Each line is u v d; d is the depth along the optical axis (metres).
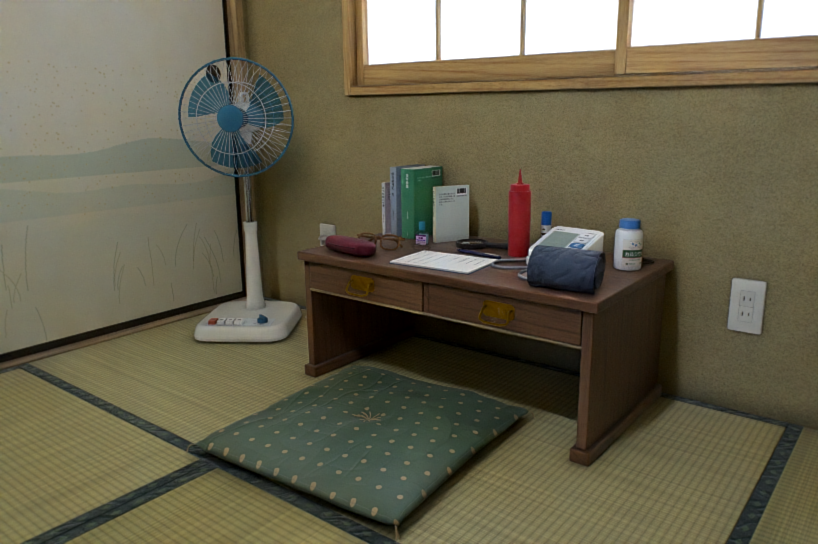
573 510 1.175
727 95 1.445
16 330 1.902
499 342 1.928
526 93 1.731
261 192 2.445
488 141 1.826
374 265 1.554
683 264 1.569
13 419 1.545
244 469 1.318
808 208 1.391
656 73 1.651
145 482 1.276
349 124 2.122
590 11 1.636
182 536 1.113
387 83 2.026
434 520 1.150
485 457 1.356
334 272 1.653
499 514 1.165
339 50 2.090
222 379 1.764
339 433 1.332
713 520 1.142
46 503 1.211
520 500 1.206
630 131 1.586
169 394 1.674
